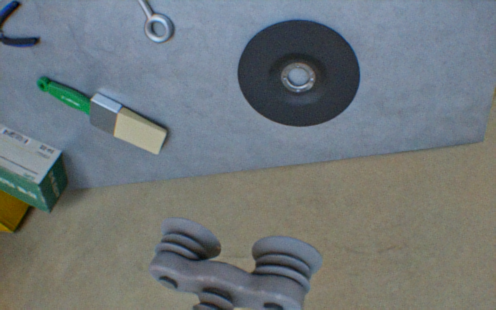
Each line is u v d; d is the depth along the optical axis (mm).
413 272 244
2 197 512
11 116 420
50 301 374
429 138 315
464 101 267
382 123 314
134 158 442
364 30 241
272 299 105
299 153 374
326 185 357
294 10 241
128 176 483
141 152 428
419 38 233
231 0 243
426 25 222
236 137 372
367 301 243
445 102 275
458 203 270
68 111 388
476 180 277
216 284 110
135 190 491
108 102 351
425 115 293
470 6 196
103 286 364
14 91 373
